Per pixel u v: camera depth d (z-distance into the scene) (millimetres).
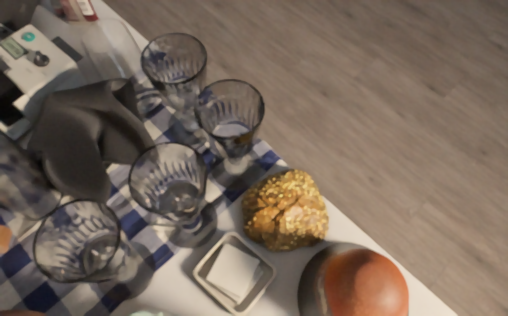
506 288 1252
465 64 1688
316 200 500
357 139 1505
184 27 1770
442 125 1540
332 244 505
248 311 456
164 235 506
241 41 1734
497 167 1456
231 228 513
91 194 506
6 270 483
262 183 512
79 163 513
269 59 1688
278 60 1686
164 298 471
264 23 1788
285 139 1501
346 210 1369
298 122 1538
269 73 1652
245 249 496
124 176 545
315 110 1566
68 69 559
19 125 552
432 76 1655
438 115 1562
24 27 590
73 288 474
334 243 505
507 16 1828
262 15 1812
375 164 1455
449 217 1362
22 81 542
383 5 1853
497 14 1834
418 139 1508
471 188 1415
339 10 1833
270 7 1837
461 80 1647
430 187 1414
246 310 453
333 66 1674
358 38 1752
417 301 473
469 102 1594
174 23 1781
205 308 467
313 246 498
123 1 1844
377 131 1523
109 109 497
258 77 1641
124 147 544
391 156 1472
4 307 463
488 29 1788
